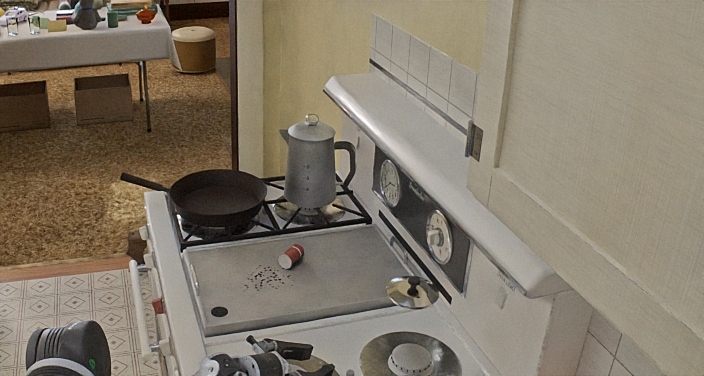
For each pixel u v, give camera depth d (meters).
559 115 0.700
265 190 1.786
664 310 0.556
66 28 4.321
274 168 3.166
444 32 1.553
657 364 0.590
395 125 1.589
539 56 0.724
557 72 0.696
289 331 1.371
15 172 4.106
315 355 1.310
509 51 0.770
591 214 0.660
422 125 1.590
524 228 0.767
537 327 1.114
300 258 1.585
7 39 4.162
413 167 1.430
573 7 0.660
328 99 2.404
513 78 0.777
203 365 0.995
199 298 1.430
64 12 4.513
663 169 0.559
